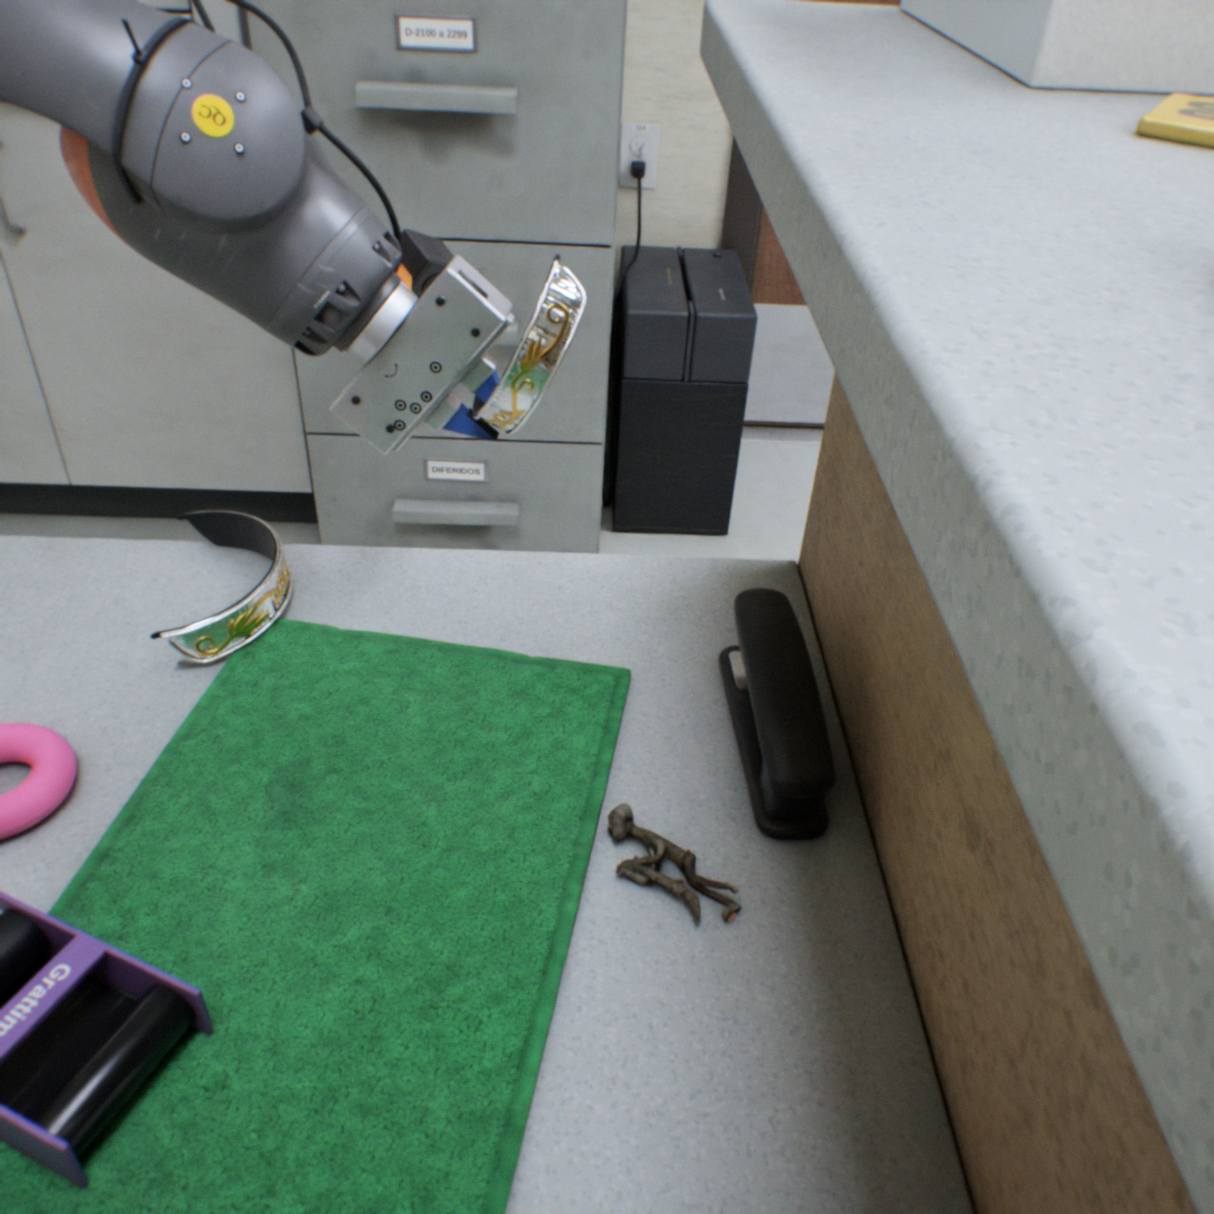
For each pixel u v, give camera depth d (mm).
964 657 165
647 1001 465
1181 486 159
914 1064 447
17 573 687
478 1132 411
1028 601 143
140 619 656
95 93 546
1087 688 126
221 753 564
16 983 449
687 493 2046
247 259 624
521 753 574
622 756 583
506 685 617
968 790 423
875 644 554
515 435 1654
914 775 488
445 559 723
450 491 1714
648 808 553
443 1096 421
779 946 490
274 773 555
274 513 2062
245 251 620
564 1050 445
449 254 781
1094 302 219
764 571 730
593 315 1537
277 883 500
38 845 515
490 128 1381
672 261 2023
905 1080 441
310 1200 388
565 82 1349
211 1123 409
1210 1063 100
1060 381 187
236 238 611
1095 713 124
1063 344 200
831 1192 404
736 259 2050
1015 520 151
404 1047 437
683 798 560
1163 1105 108
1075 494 155
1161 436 172
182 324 1755
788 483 2290
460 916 489
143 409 1848
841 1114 429
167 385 1821
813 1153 416
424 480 1701
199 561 707
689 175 2035
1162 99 387
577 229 1462
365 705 599
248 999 451
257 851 514
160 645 637
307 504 2051
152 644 638
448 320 676
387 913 489
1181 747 114
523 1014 452
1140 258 242
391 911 490
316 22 1303
